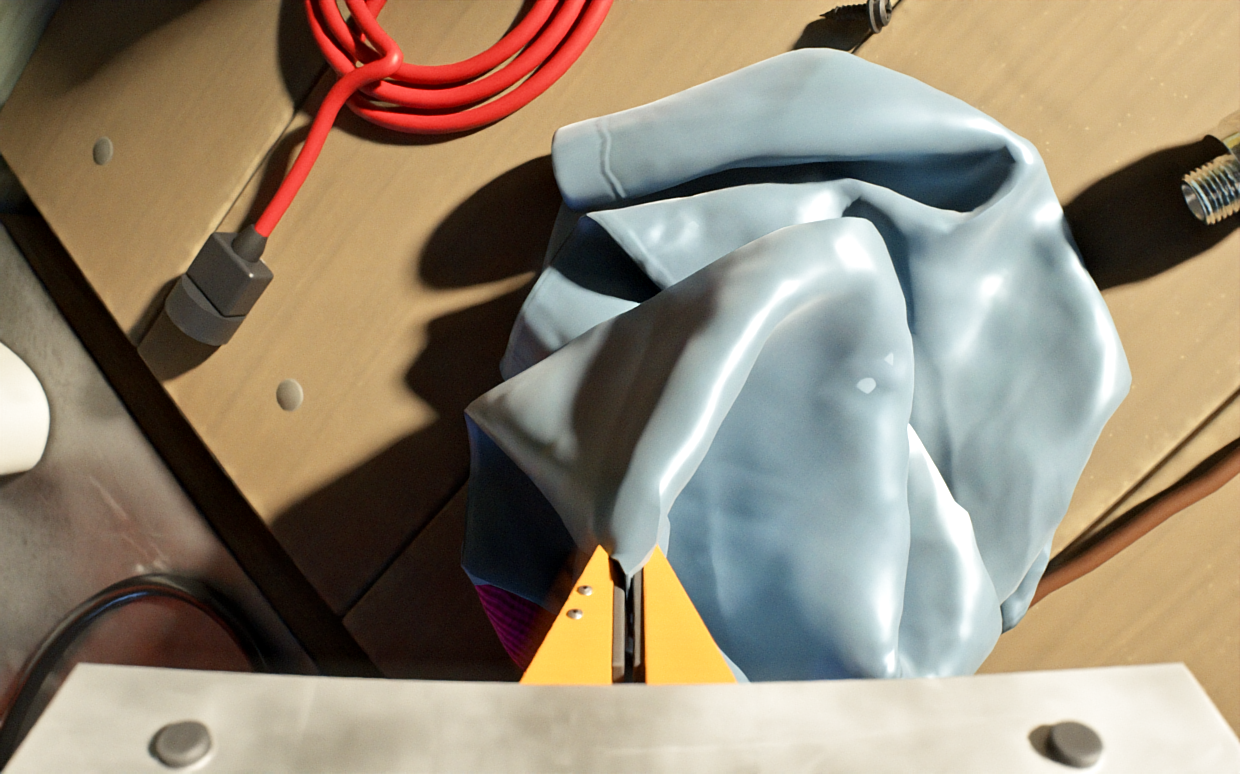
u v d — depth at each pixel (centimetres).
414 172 30.4
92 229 36.0
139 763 9.4
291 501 32.7
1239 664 22.2
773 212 23.4
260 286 31.5
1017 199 22.2
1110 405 21.6
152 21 34.5
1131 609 23.2
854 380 21.5
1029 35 23.6
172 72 34.2
